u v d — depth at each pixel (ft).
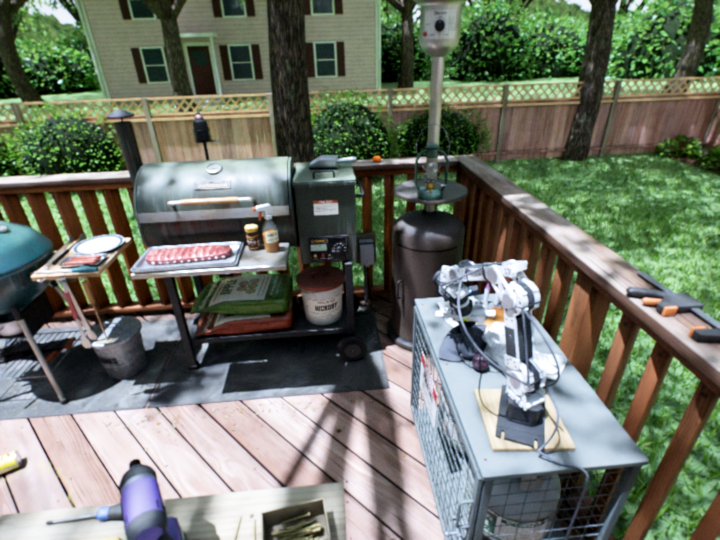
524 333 3.492
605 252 4.696
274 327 7.919
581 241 4.967
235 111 25.975
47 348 7.698
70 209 8.543
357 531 5.305
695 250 16.334
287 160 6.910
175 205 6.488
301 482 5.923
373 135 24.439
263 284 8.188
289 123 17.769
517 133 28.174
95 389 7.654
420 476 5.952
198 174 6.621
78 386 7.735
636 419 4.075
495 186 6.933
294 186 6.589
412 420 6.839
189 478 6.026
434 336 5.193
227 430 6.776
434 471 5.851
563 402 4.194
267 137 26.917
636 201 21.330
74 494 5.855
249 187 6.568
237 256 6.286
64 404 7.343
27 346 7.693
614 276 4.219
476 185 7.919
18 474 6.158
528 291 3.529
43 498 5.814
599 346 11.353
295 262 16.171
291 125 17.794
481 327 4.998
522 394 3.711
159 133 26.235
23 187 8.035
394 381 7.646
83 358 8.441
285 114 17.646
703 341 3.255
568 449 3.683
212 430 6.775
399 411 7.014
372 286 10.111
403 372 7.845
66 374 8.033
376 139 24.640
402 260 7.636
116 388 7.662
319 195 6.721
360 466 6.120
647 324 3.661
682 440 3.525
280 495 3.052
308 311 8.113
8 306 6.620
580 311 4.785
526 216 5.772
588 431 3.876
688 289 13.610
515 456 3.665
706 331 3.265
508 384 3.860
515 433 3.781
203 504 3.007
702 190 22.510
